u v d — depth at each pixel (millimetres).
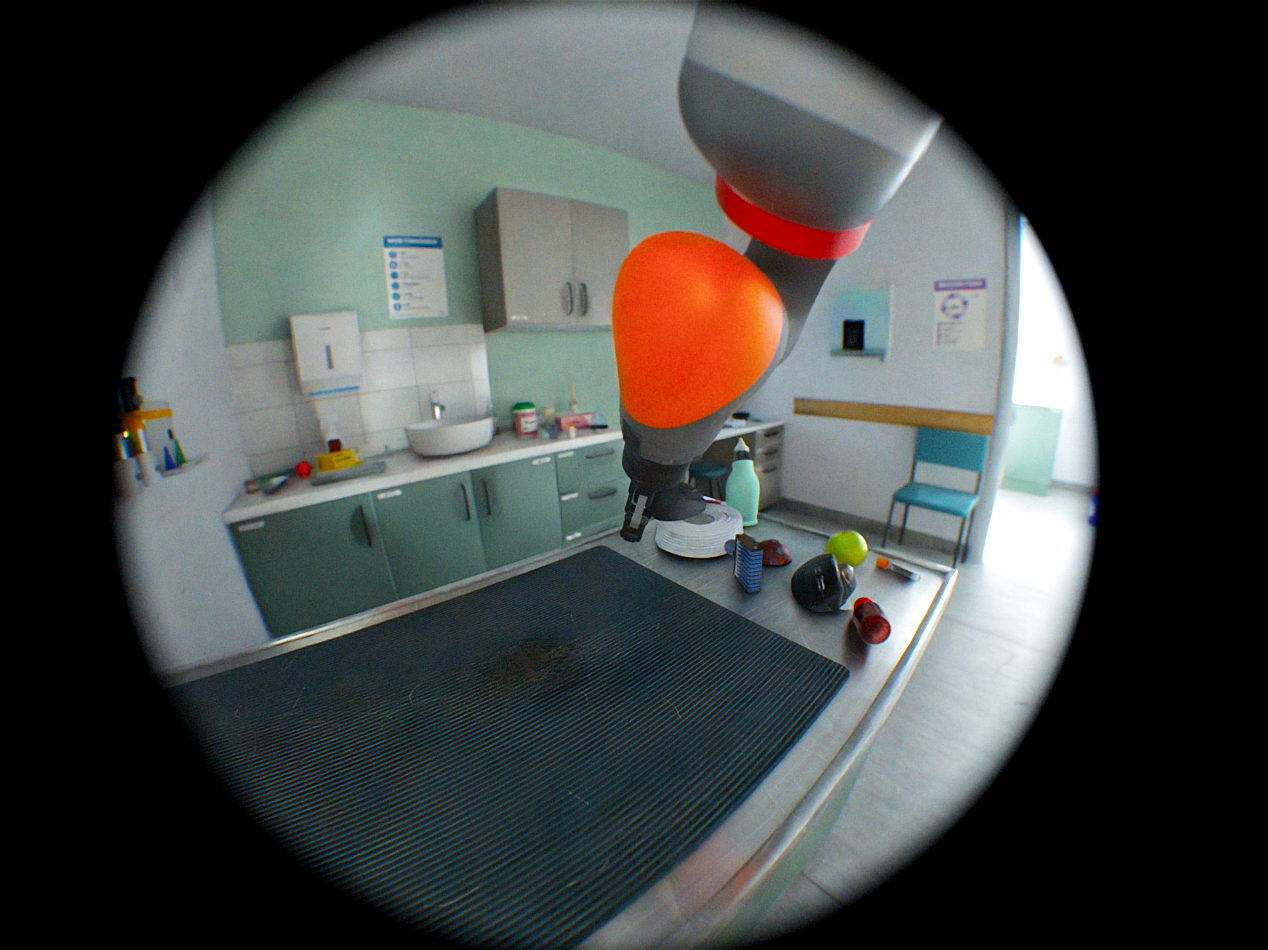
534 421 1926
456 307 1929
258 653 463
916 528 2285
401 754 326
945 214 1705
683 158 2352
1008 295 1563
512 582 655
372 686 415
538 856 238
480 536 1646
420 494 1462
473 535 1626
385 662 458
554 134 1992
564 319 1959
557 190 2097
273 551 1168
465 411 2069
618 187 2329
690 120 161
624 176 2336
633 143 2149
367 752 324
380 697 399
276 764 293
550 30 1168
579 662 459
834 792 277
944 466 2075
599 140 2097
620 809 276
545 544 1850
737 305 228
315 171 1376
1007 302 1577
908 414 2187
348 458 1546
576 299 1975
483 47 1219
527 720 374
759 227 213
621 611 559
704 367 254
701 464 2716
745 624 504
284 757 303
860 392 2435
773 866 220
